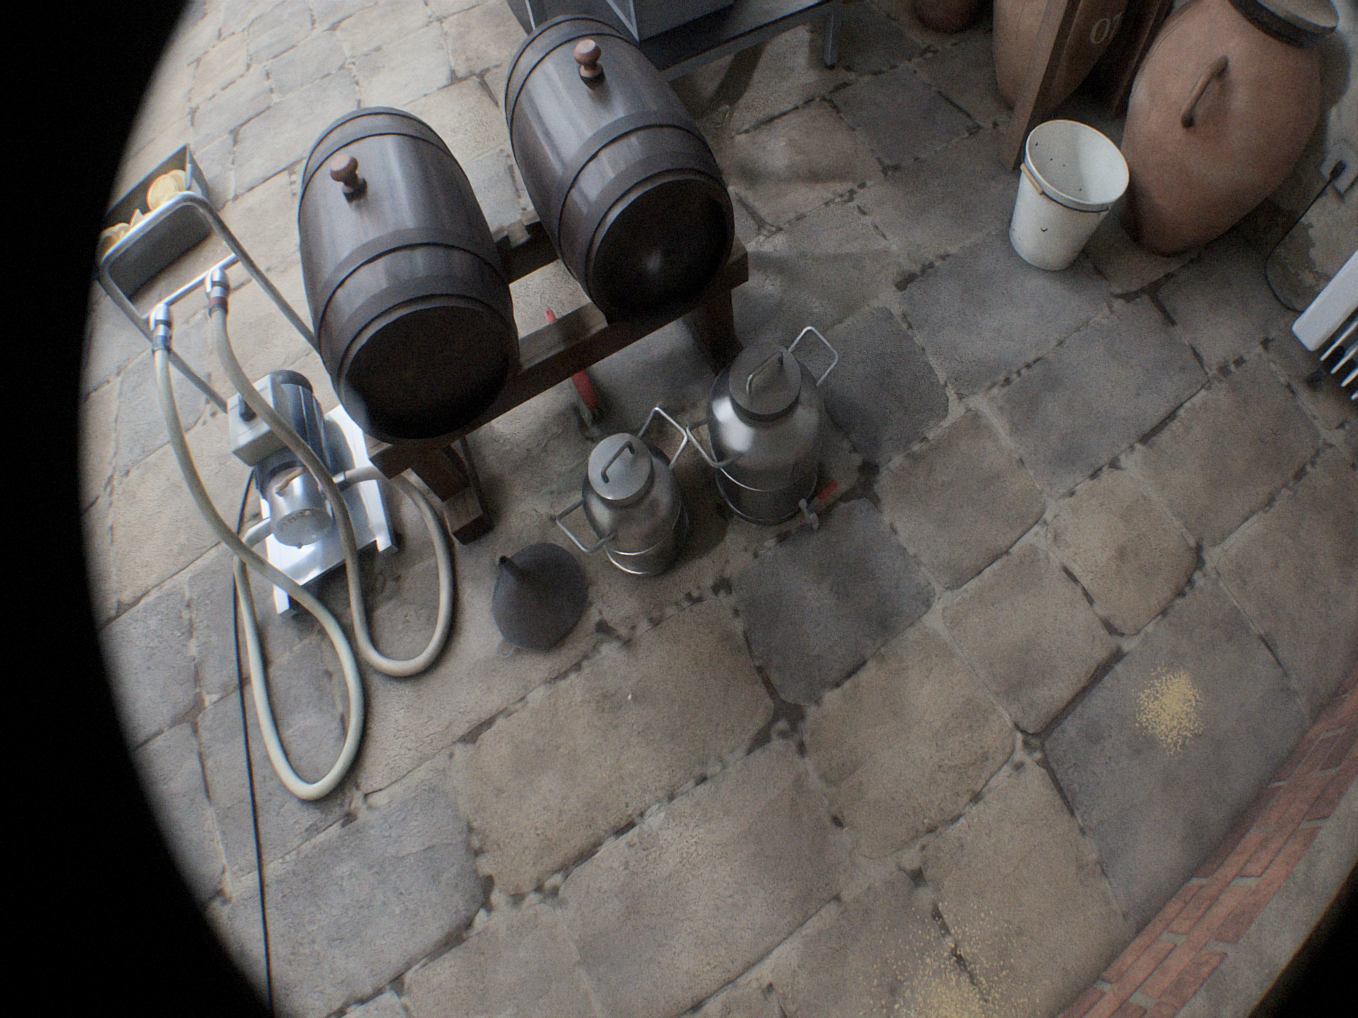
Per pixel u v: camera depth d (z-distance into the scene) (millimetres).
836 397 1505
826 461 1433
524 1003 990
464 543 1335
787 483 1220
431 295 875
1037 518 1375
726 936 1044
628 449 1120
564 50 1065
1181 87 1316
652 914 1057
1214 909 904
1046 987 1000
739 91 1989
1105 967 1009
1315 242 1571
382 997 977
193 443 1451
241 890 1031
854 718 1202
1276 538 1348
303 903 1034
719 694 1221
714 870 1089
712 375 1533
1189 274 1682
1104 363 1549
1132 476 1422
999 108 1969
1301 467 1431
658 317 1168
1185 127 1342
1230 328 1603
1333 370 1430
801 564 1330
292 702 1194
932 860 1096
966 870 1088
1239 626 1267
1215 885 960
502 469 1424
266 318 1620
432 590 1303
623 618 1283
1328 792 899
